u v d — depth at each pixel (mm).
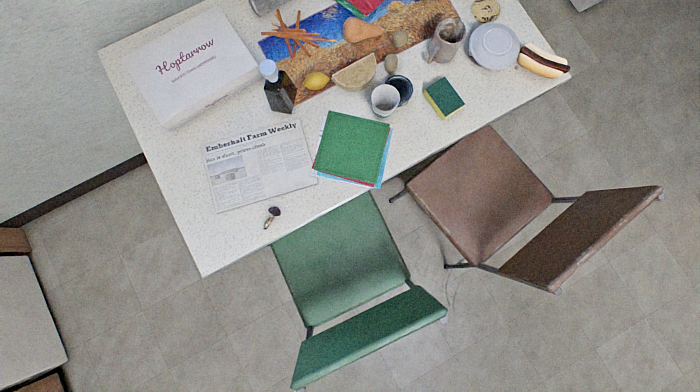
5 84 906
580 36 1763
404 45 935
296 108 903
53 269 1546
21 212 1485
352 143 884
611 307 1539
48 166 1298
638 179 1639
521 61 894
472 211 1123
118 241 1569
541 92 917
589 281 1557
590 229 800
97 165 1454
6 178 1240
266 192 859
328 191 867
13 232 1517
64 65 944
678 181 1639
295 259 1092
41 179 1348
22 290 1406
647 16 1786
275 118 898
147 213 1591
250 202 854
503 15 954
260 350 1496
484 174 1144
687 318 1534
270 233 848
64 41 881
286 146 879
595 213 845
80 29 874
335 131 889
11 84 915
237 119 896
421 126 898
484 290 1547
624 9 1792
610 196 866
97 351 1489
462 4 959
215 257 837
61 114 1098
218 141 880
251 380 1475
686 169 1650
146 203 1599
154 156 878
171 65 854
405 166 879
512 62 881
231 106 902
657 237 1594
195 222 851
